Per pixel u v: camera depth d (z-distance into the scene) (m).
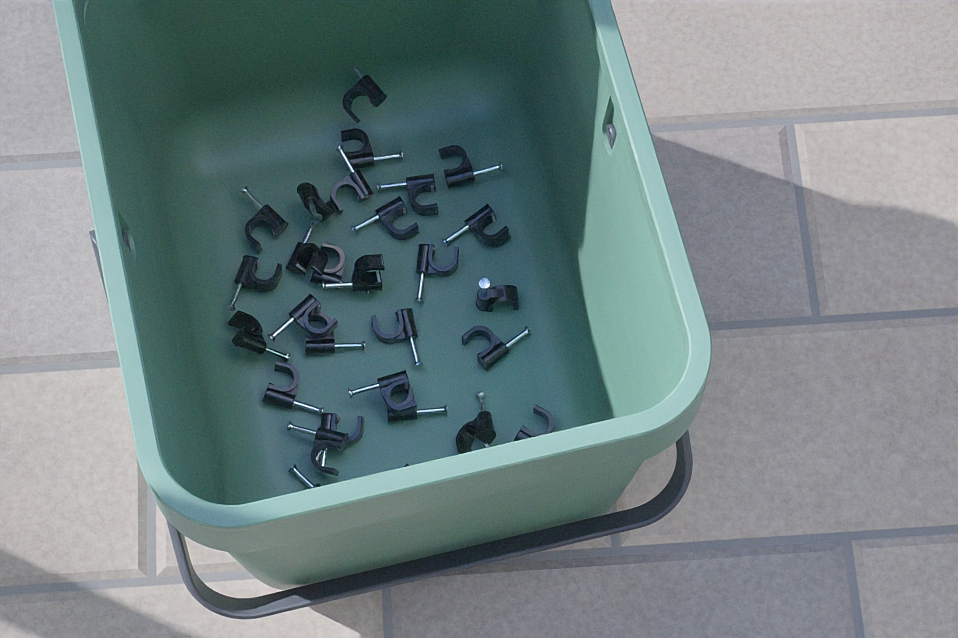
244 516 0.631
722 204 0.877
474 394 0.842
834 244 0.870
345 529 0.659
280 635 0.807
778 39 0.907
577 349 0.839
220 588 0.814
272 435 0.835
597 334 0.818
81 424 0.839
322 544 0.707
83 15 0.731
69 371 0.848
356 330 0.852
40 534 0.822
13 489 0.829
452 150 0.875
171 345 0.751
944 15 0.911
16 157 0.884
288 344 0.850
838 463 0.834
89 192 0.672
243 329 0.830
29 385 0.845
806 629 0.808
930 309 0.859
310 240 0.867
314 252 0.847
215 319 0.848
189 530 0.646
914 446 0.836
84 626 0.808
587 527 0.782
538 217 0.863
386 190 0.876
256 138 0.880
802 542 0.821
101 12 0.750
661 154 0.886
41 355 0.850
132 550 0.819
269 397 0.832
